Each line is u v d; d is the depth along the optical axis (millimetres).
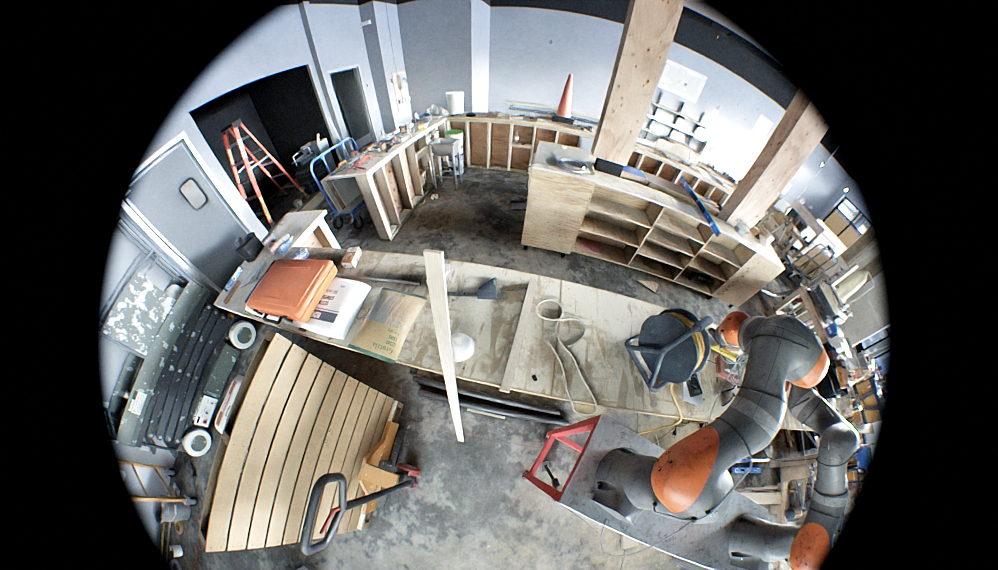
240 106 1664
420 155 2576
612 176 1756
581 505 668
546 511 1391
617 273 2452
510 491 1459
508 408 1741
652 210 1827
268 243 1208
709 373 891
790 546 289
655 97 3483
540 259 2486
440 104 3959
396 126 3915
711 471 324
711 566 488
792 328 272
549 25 2664
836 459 229
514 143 3079
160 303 804
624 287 2356
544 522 1354
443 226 2730
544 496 1442
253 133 2220
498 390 1805
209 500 431
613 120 1331
